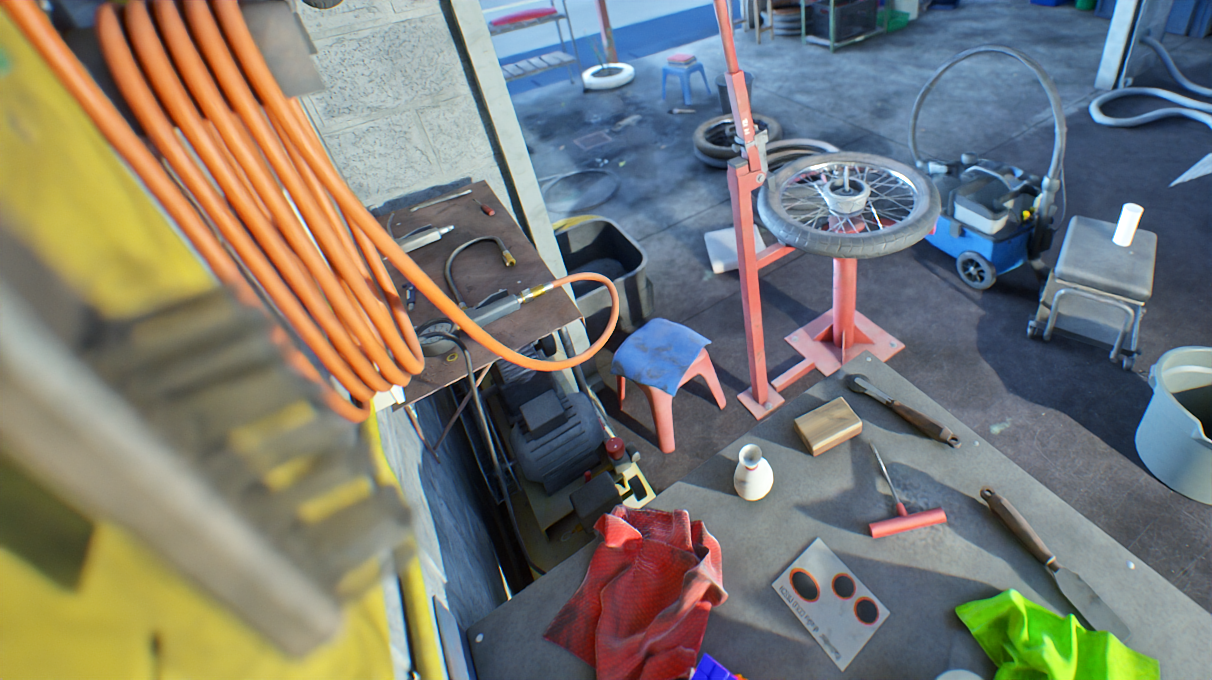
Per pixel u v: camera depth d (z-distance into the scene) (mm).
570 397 1285
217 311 114
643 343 1867
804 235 1590
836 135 3615
